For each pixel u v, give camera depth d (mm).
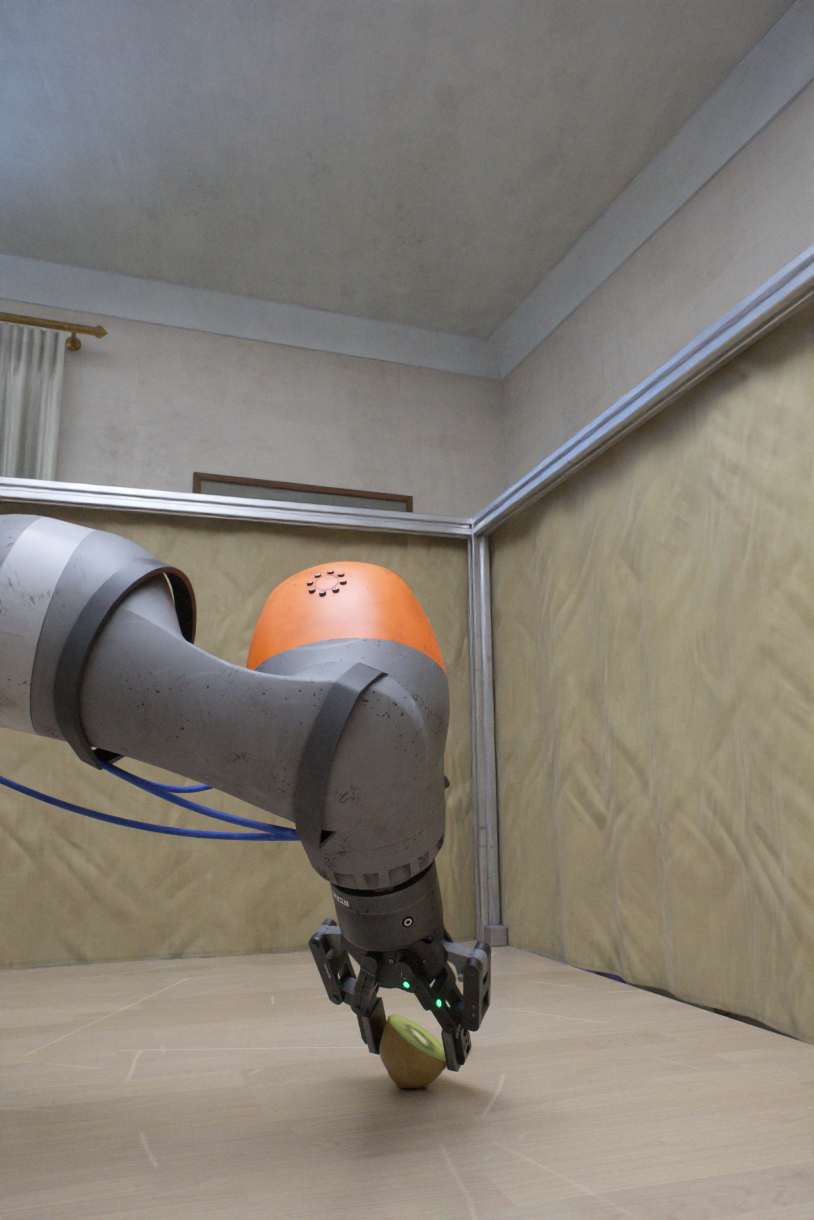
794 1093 669
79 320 2473
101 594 540
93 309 2481
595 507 1243
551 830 1332
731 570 953
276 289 2538
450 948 655
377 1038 710
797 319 891
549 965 1226
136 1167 545
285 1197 500
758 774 897
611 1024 888
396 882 612
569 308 2511
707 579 1004
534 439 2681
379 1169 537
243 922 1355
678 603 1055
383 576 601
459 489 2777
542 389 2654
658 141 1992
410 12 1662
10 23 1674
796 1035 826
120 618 538
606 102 1880
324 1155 560
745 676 923
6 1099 678
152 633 534
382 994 1047
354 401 2712
